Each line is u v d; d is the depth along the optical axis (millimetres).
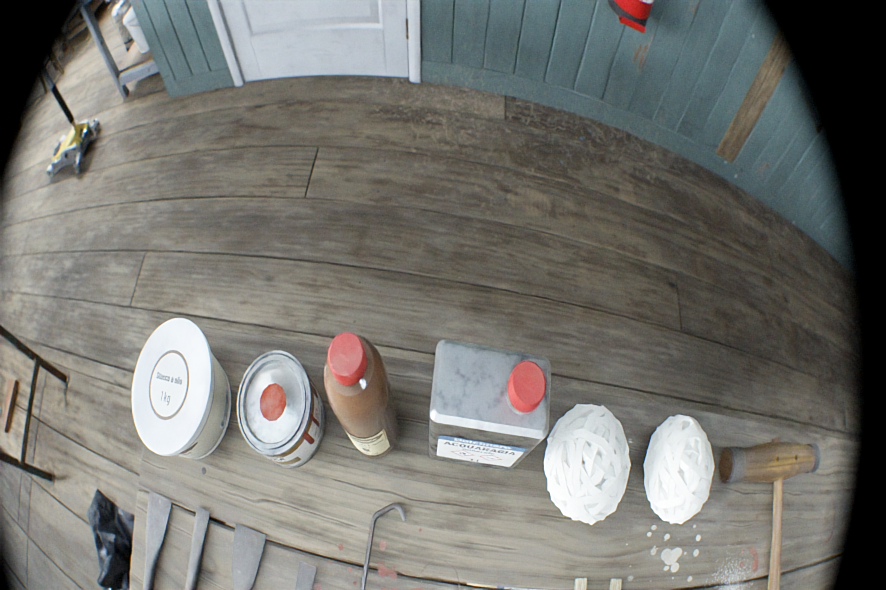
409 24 1491
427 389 569
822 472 513
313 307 1478
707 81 1271
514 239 1538
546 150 1650
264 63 1703
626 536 515
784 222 1625
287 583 507
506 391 384
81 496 1293
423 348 1437
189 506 530
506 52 1538
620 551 511
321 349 584
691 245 1549
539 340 1441
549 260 1517
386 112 1703
